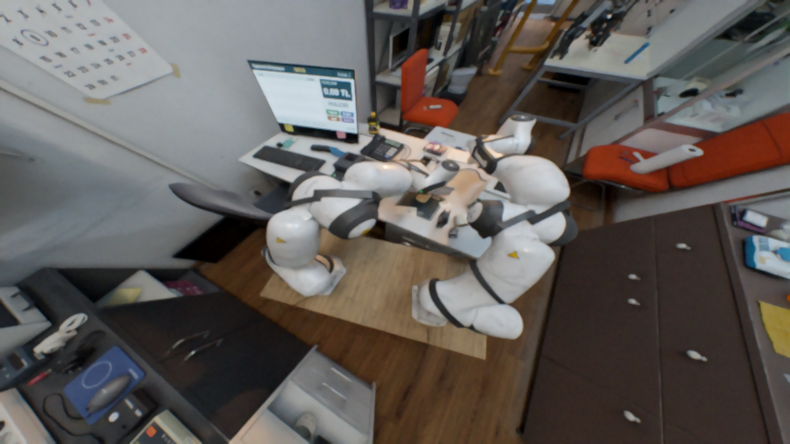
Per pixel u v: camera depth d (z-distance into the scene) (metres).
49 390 0.559
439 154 1.015
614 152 1.362
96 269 0.895
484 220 0.386
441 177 0.587
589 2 3.972
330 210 0.310
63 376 0.576
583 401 0.784
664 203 1.256
